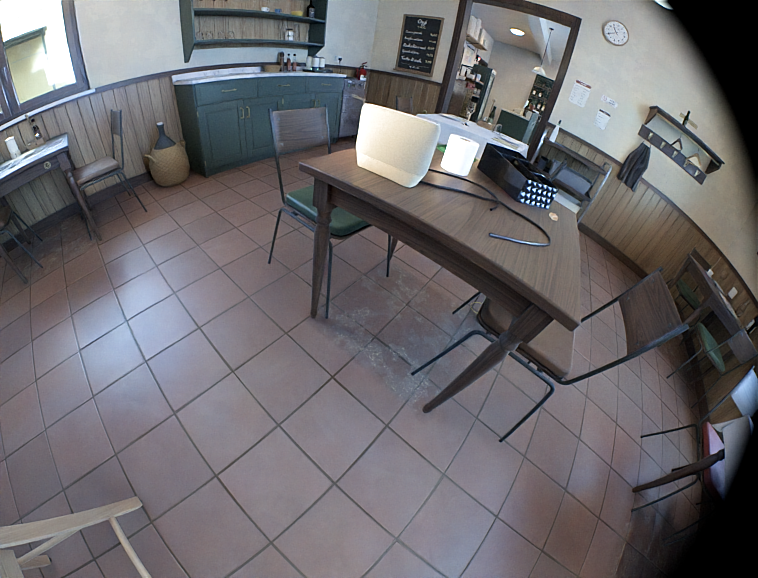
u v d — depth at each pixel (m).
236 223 1.779
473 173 0.802
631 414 0.847
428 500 0.736
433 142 0.528
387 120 0.573
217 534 0.639
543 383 1.040
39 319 1.118
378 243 1.706
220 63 1.992
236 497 0.732
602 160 1.756
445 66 2.524
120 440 0.802
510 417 0.935
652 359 1.093
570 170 2.058
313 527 0.682
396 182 0.646
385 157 0.624
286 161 2.643
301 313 1.281
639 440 0.730
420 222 0.533
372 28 2.738
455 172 0.762
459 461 0.827
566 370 0.600
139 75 1.586
